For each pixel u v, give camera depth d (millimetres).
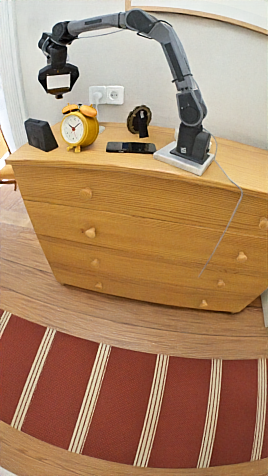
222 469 371
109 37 543
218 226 563
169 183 507
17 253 1347
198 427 573
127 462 469
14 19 480
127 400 709
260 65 464
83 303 1098
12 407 629
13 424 563
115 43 559
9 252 1351
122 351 895
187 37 484
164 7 405
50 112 829
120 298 1124
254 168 525
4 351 845
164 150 525
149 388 749
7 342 885
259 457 358
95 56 611
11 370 775
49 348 890
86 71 664
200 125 448
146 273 828
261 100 562
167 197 539
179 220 586
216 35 444
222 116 671
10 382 726
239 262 608
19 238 1452
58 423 606
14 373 765
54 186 604
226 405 631
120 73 650
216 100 632
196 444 506
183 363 831
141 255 748
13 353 845
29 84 732
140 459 478
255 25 349
